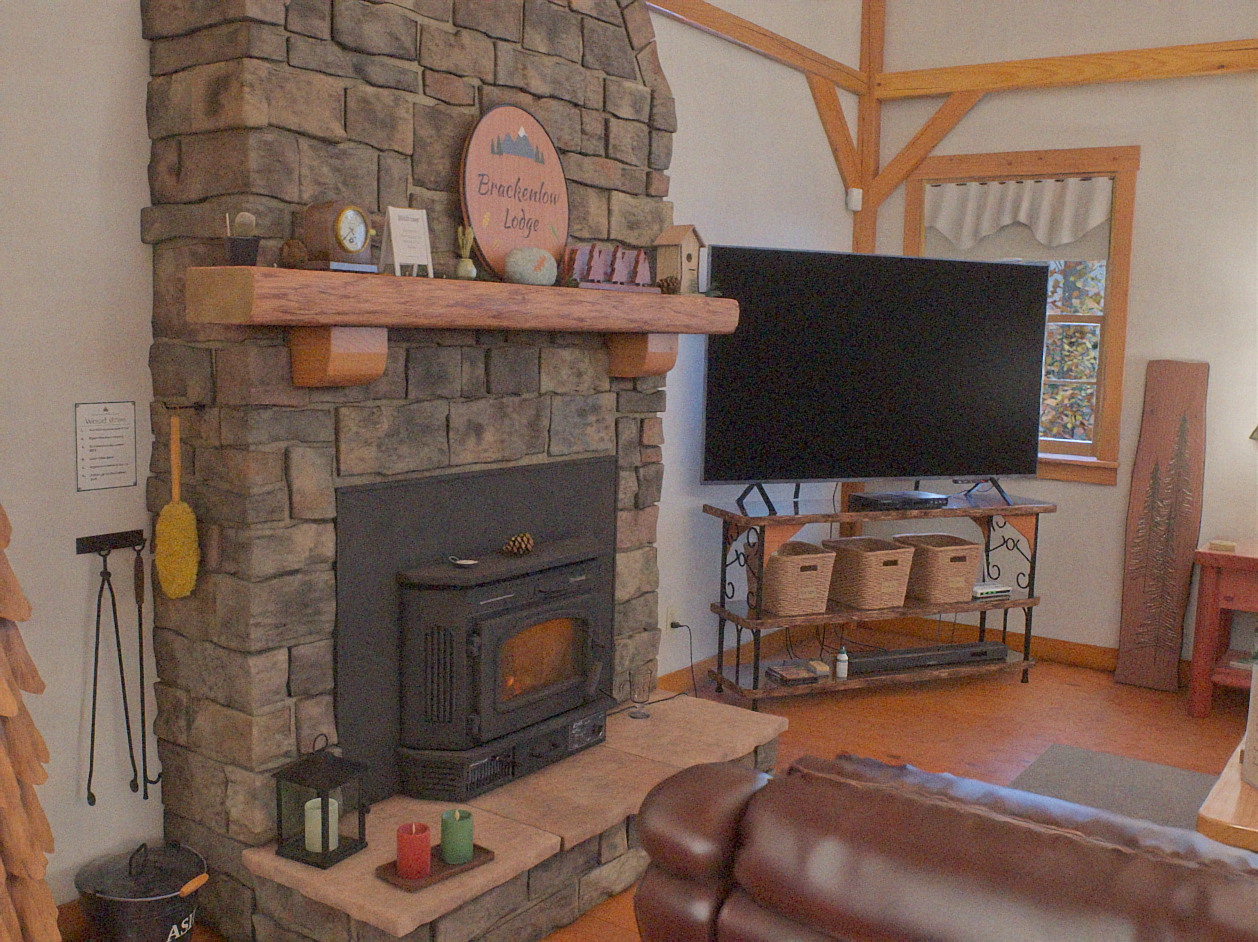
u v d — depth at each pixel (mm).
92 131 2700
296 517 2800
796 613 4781
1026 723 4698
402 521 3070
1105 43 5270
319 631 2883
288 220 2720
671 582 4876
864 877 1170
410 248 2801
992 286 5123
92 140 2702
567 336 3549
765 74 5135
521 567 3187
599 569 3789
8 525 2239
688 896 1292
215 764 2854
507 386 3360
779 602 4754
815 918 1191
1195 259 5128
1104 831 1145
